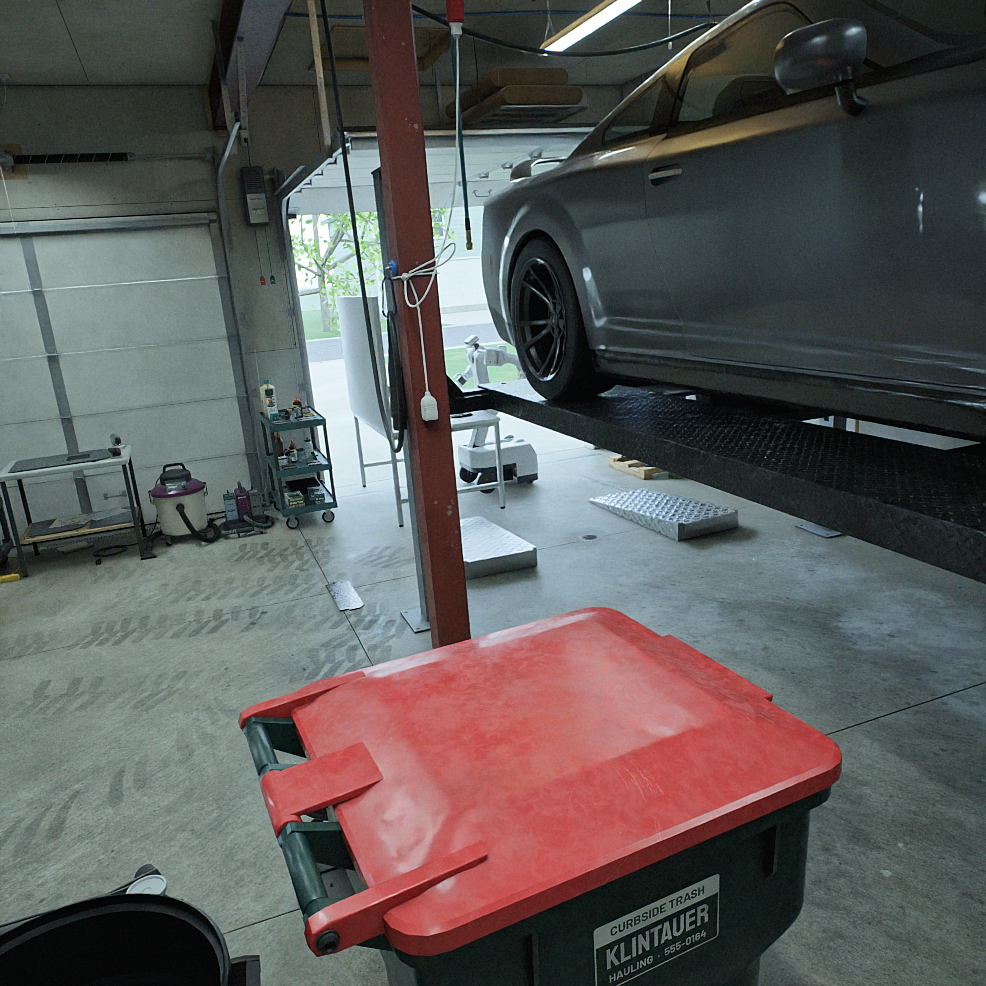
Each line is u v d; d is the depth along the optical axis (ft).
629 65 21.995
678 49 20.714
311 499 21.289
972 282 5.410
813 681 11.519
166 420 21.750
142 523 21.041
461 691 4.707
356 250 8.577
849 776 9.408
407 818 3.751
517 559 16.559
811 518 6.843
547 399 12.072
